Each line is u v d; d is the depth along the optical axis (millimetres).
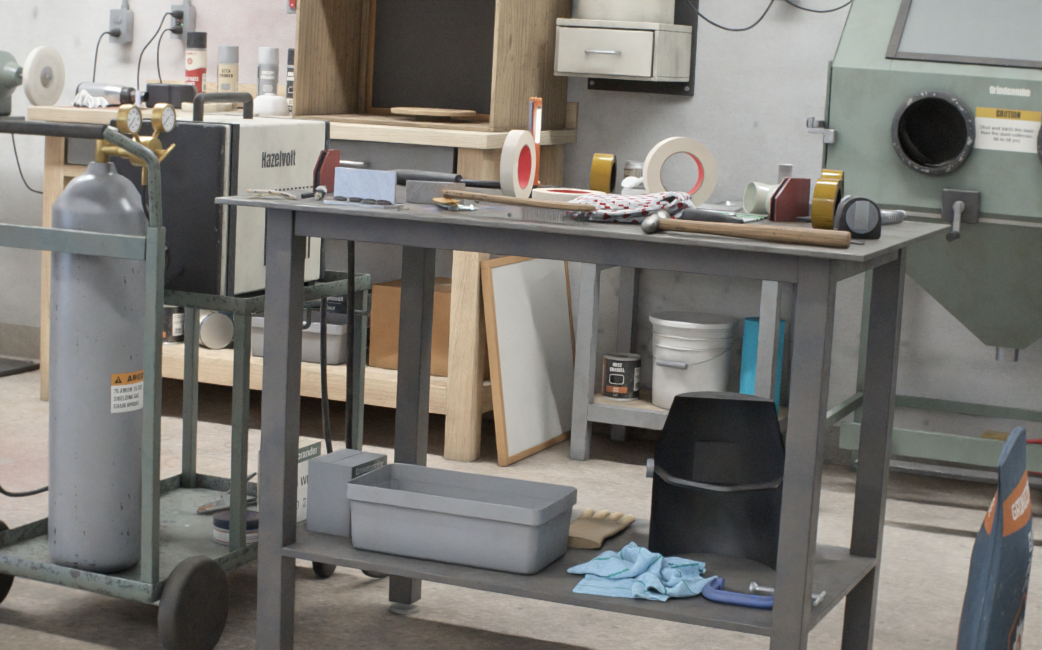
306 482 4015
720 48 5481
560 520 3325
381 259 5988
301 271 3298
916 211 4704
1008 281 4740
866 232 3063
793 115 5421
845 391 5456
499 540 3243
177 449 5253
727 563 3378
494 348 5219
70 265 3425
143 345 3519
